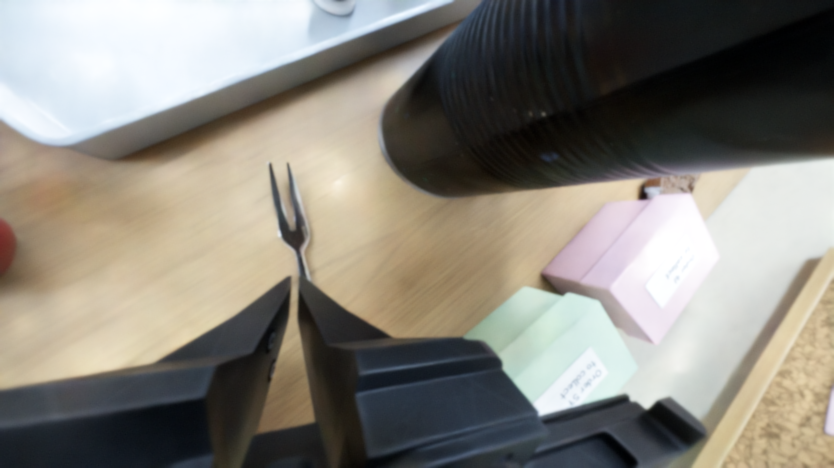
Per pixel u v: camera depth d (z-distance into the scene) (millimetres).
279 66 115
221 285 146
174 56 124
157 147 128
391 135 154
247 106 141
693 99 55
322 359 70
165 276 135
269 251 153
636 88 59
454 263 206
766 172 391
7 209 112
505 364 173
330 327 74
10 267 114
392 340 63
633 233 217
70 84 112
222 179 140
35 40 107
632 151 74
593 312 184
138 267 131
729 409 198
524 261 235
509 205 221
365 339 70
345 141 163
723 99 52
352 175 167
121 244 127
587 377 190
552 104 74
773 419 186
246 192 145
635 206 244
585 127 73
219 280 145
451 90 101
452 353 51
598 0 55
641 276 203
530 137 87
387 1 159
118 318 130
